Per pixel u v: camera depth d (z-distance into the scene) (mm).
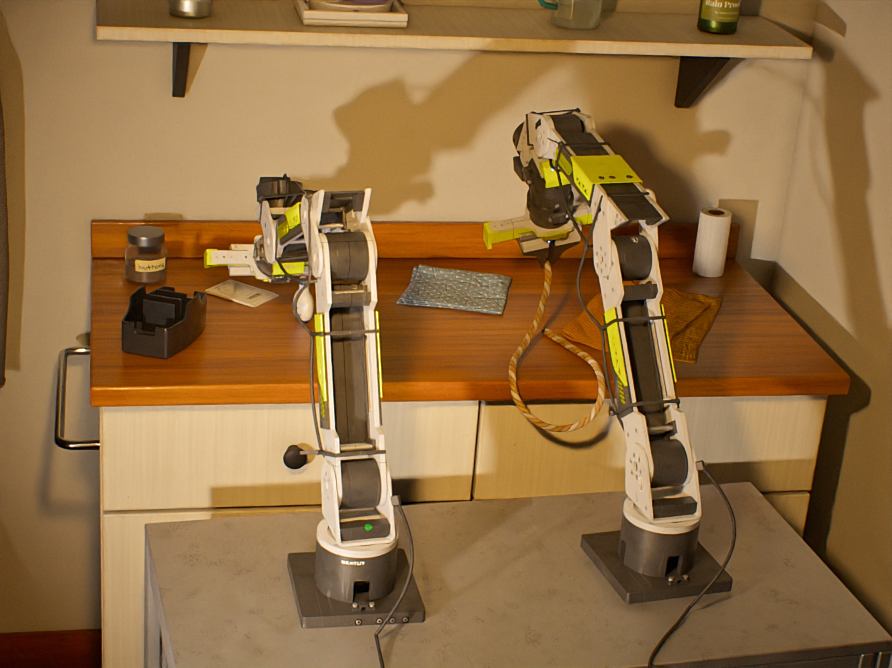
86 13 2447
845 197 2564
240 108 2548
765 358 2409
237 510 2306
